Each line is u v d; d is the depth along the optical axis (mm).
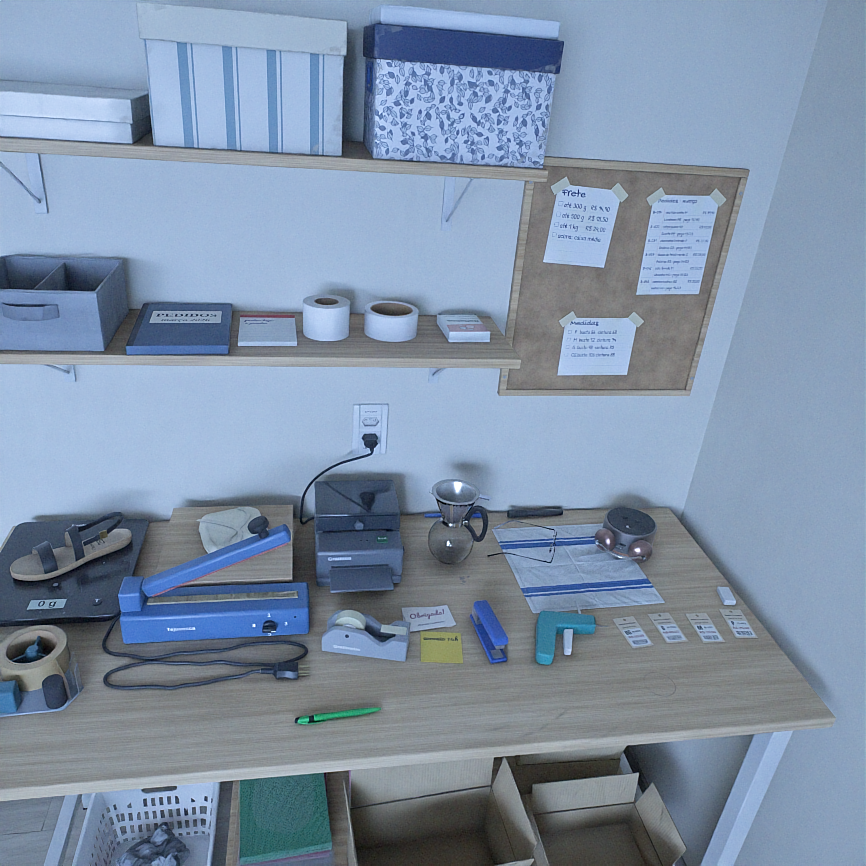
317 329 1285
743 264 1530
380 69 1046
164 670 1214
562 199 1390
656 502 1798
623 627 1392
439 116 1089
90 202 1274
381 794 1581
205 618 1257
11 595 1301
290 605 1290
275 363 1216
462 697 1211
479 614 1332
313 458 1585
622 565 1566
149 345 1172
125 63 1184
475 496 1462
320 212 1344
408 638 1285
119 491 1548
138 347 1168
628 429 1682
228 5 1169
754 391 1532
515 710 1195
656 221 1440
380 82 1054
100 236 1302
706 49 1317
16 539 1443
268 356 1210
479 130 1108
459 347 1316
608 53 1294
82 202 1271
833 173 1300
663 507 1809
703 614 1444
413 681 1234
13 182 1240
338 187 1328
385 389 1535
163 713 1137
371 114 1121
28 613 1265
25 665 1137
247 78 1026
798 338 1395
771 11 1304
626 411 1658
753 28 1313
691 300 1536
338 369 1496
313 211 1341
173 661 1225
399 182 1341
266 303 1408
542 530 1662
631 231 1443
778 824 1465
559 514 1719
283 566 1385
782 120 1400
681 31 1296
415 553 1550
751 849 1555
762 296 1503
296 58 1024
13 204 1256
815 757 1358
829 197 1311
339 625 1271
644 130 1367
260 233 1344
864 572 1236
